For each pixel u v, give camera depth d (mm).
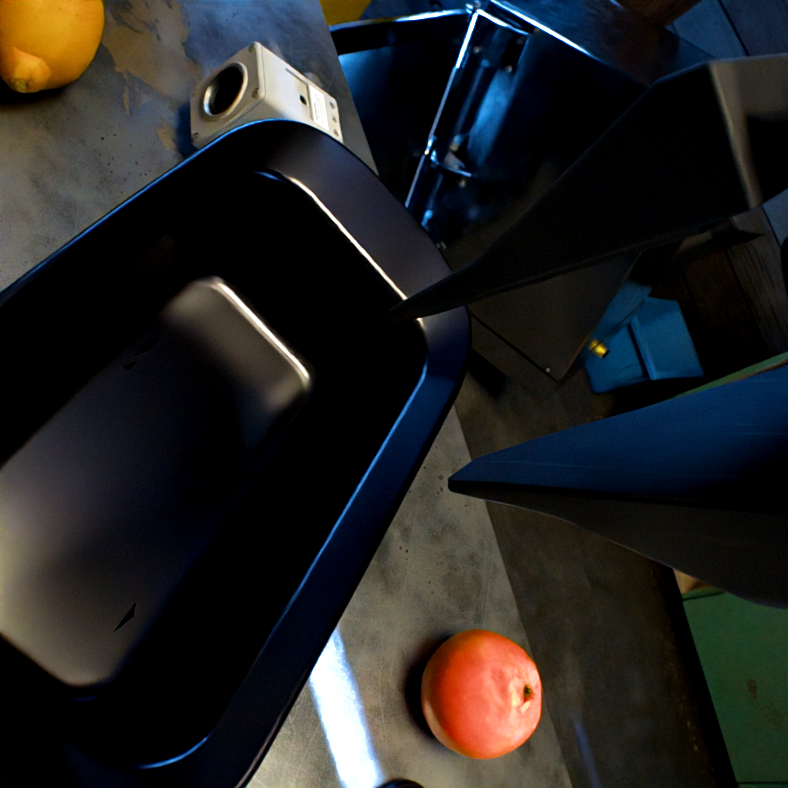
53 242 285
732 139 86
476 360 1901
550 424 2028
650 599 2071
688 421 142
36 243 280
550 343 1535
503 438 1861
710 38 2352
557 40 1215
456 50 1233
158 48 362
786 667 1786
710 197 91
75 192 300
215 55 390
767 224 2283
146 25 362
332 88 451
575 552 1899
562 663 1709
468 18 1240
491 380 1914
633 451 137
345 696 302
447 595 363
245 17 420
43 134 299
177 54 370
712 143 88
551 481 136
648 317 2375
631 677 1878
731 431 130
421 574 356
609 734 1734
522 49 1261
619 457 136
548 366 1566
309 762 279
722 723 1921
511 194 1429
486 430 1826
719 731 1995
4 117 288
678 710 1978
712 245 2141
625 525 124
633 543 124
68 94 314
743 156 88
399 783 296
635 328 2090
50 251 283
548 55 1239
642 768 1776
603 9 1470
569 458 144
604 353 1750
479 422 1818
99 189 309
